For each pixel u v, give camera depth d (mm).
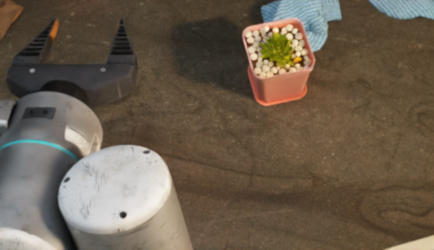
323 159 1160
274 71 1129
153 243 767
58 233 772
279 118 1190
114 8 1281
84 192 767
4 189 781
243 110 1197
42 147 820
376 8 1264
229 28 1258
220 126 1187
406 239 1105
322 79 1215
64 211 761
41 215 768
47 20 1276
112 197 756
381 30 1249
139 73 1229
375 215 1122
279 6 1236
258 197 1138
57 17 1277
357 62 1226
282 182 1147
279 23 1164
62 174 811
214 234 1117
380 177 1145
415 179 1142
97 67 954
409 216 1119
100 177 776
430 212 1121
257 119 1190
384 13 1262
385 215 1121
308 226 1118
